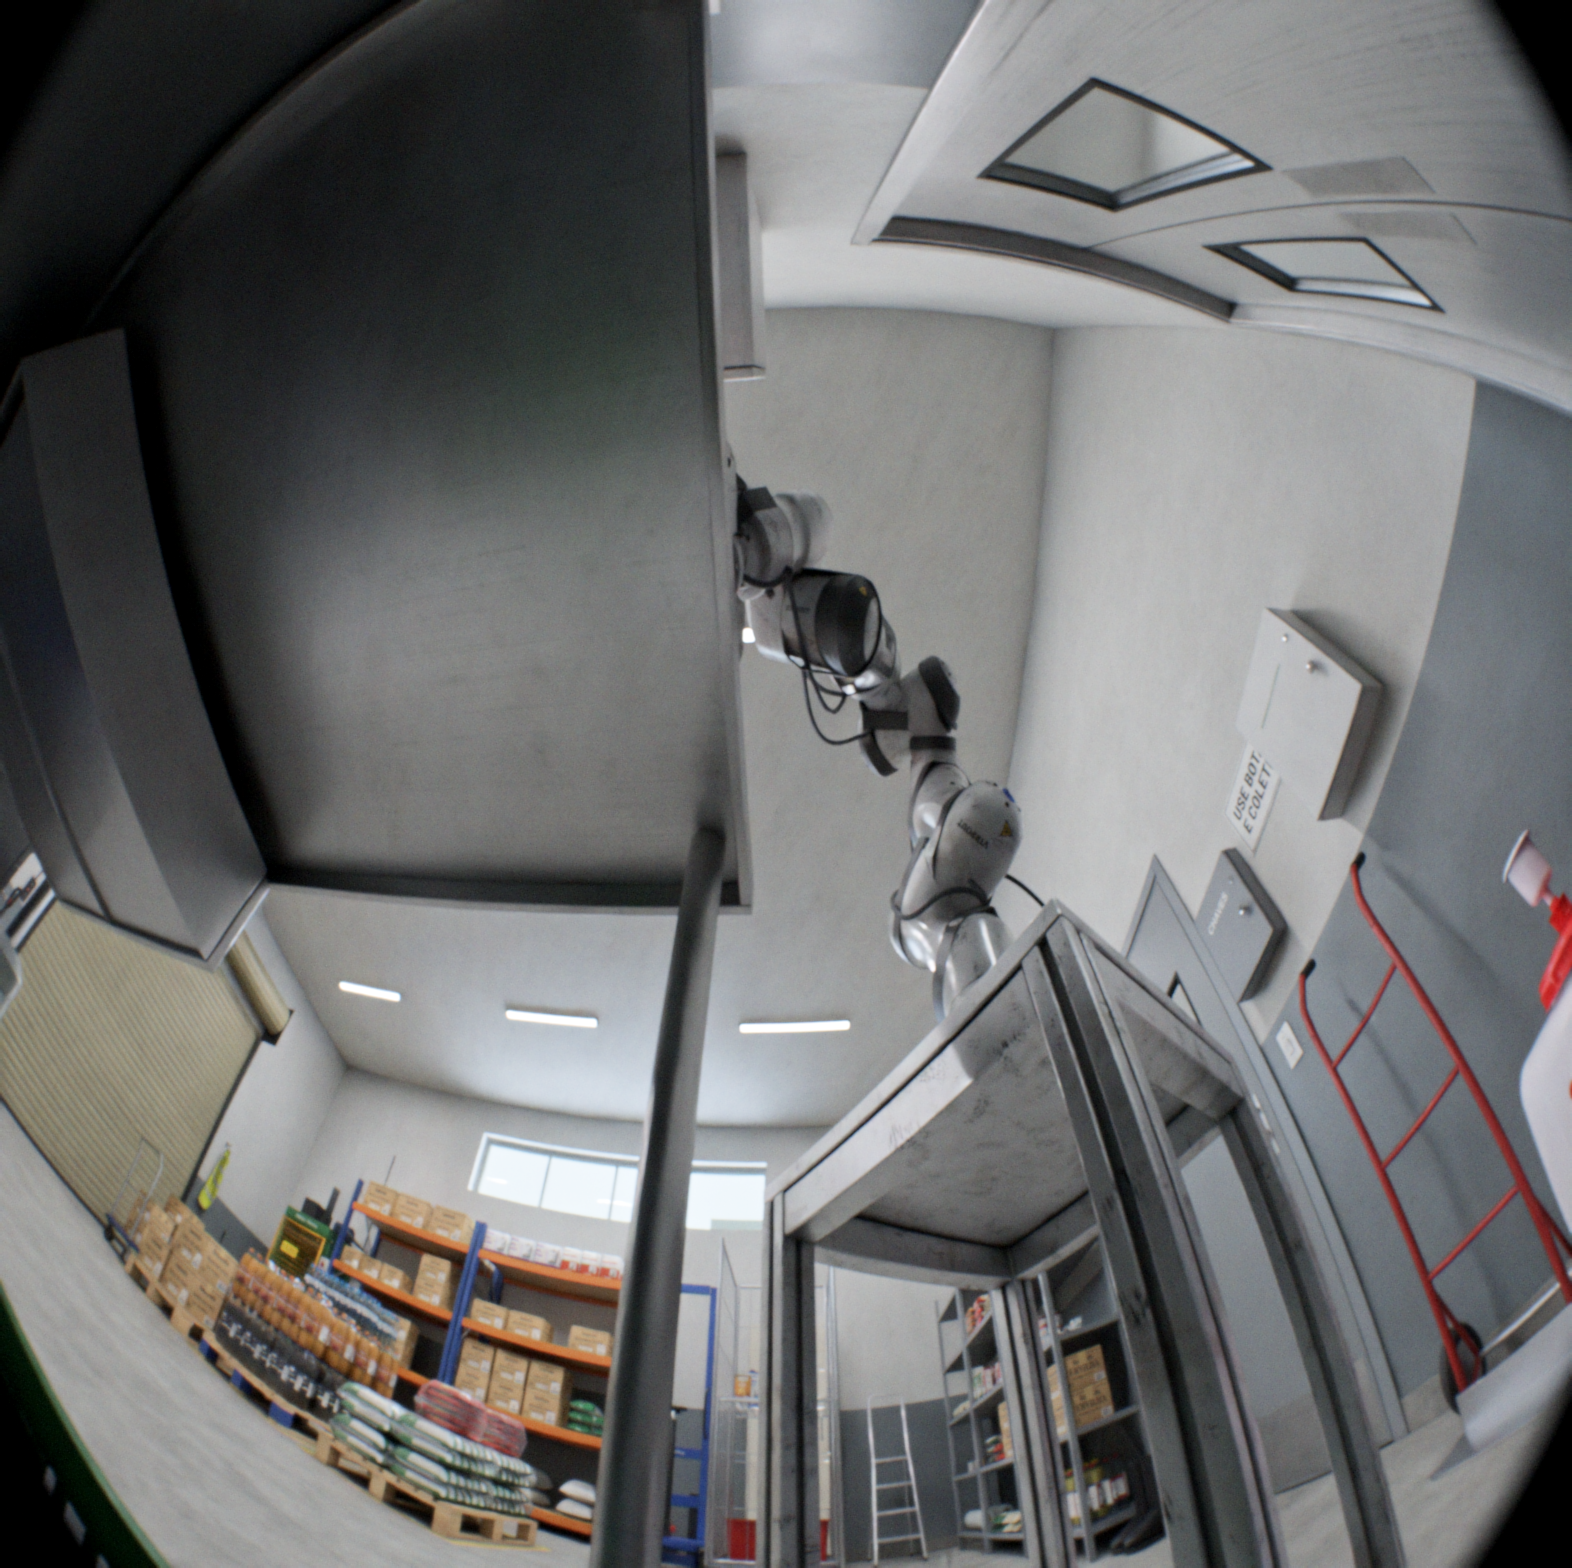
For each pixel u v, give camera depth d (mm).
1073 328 2574
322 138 241
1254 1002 1499
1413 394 684
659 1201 288
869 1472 3552
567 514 411
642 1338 230
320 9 159
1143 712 2318
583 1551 2291
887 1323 4608
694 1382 4225
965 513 3353
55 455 177
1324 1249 944
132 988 2886
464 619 446
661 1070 355
